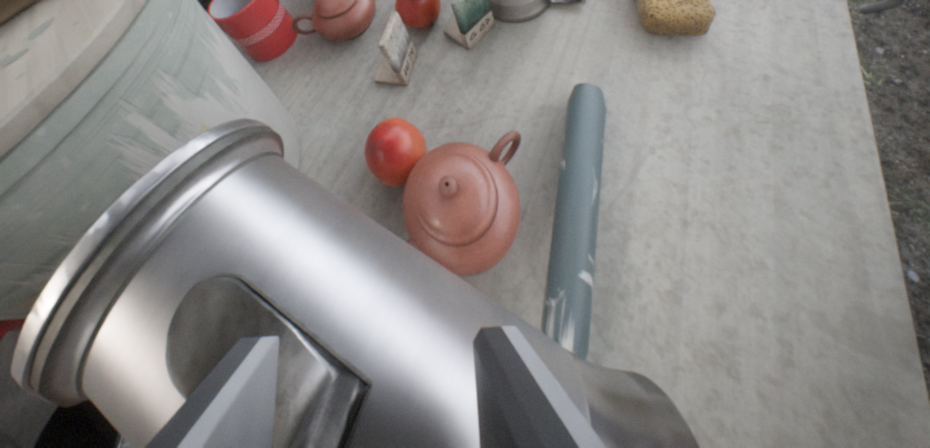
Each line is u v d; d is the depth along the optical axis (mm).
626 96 317
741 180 253
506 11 406
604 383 94
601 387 92
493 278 259
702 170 264
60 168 177
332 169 357
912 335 189
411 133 312
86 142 185
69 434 250
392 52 358
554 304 214
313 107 418
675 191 261
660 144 284
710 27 336
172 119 228
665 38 342
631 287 234
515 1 391
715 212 246
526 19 404
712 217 245
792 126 265
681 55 326
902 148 787
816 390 187
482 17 390
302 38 509
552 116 325
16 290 190
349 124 386
